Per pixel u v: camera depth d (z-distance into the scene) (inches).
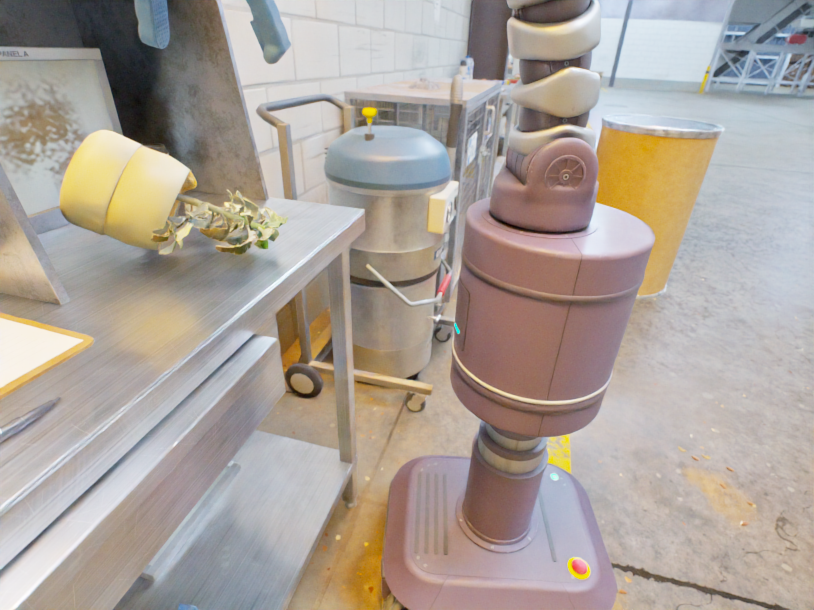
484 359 28.88
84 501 14.42
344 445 46.39
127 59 33.08
